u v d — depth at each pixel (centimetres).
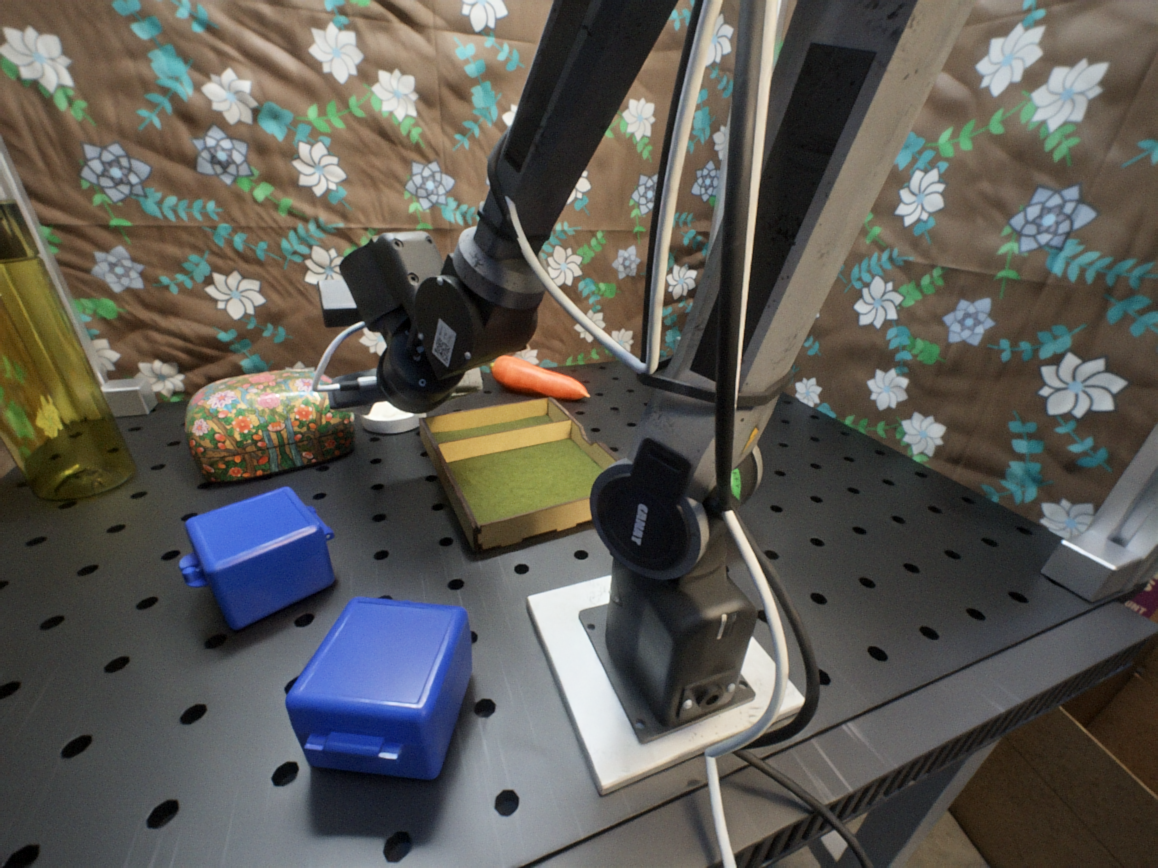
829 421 66.6
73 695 28.2
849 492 50.9
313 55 53.4
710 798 25.1
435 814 23.7
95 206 52.5
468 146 62.6
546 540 42.1
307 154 57.0
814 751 27.4
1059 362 44.1
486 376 76.1
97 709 27.5
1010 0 43.8
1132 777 68.4
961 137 48.8
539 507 45.5
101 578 36.1
